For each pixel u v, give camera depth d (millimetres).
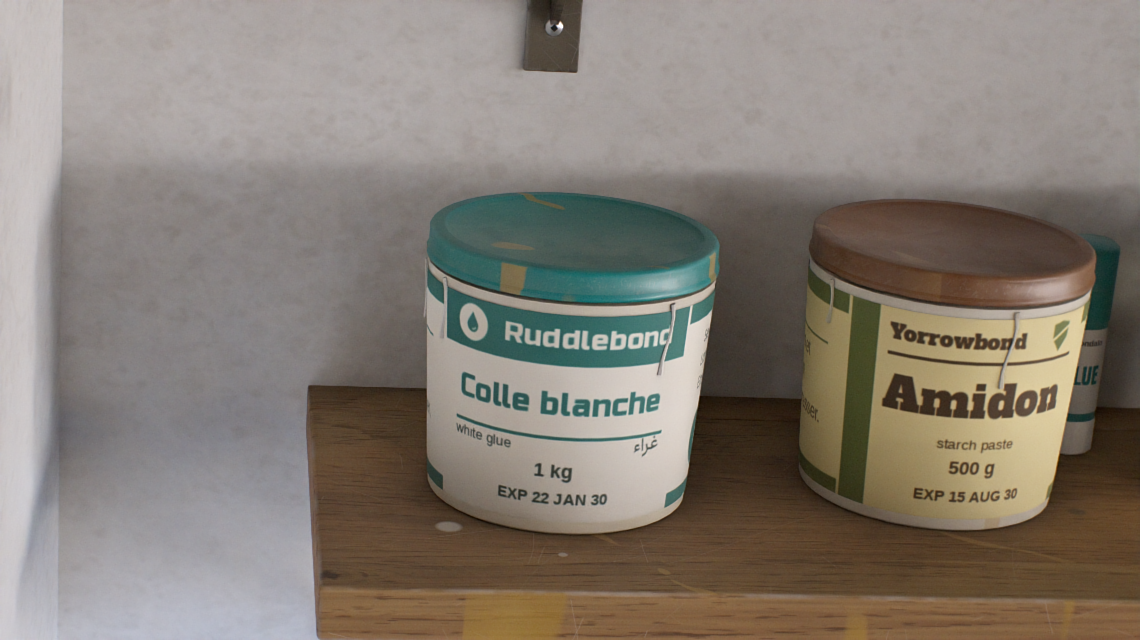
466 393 945
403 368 1098
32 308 922
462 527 951
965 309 949
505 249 938
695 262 937
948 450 971
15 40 819
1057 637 932
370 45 1050
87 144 1048
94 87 1041
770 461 1045
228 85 1048
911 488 979
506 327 924
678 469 971
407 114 1061
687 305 938
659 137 1079
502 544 938
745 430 1080
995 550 969
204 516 1109
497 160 1073
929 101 1089
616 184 1083
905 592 923
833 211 1023
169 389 1088
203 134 1053
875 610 919
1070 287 965
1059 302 965
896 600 919
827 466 1000
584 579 913
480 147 1070
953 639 927
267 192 1065
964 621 925
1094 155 1107
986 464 975
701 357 964
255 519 1113
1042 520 1004
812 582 926
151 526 1107
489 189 1077
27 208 886
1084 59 1092
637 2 1058
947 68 1085
